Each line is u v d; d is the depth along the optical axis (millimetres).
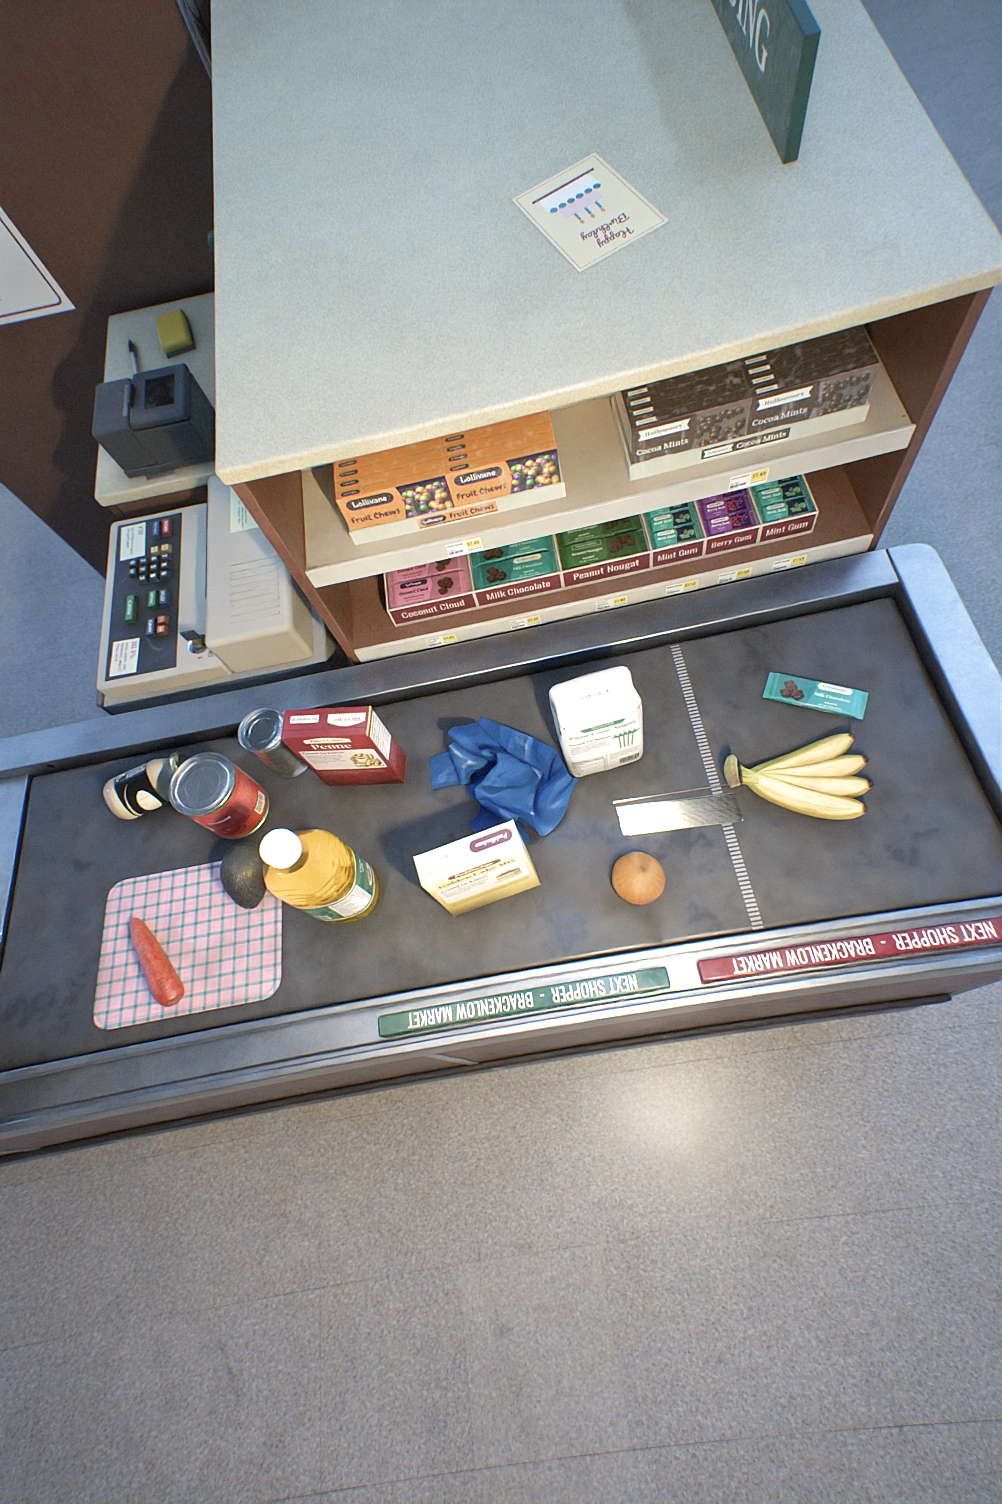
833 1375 1532
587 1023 1039
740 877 1087
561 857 1142
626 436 1082
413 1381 1634
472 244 1033
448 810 1205
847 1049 1741
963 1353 1517
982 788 1090
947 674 1135
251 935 1171
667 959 1056
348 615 1327
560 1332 1623
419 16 1271
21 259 1778
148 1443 1676
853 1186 1641
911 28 3174
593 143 1071
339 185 1133
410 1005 1089
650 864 1059
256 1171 1844
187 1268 1789
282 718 1200
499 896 1115
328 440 931
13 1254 1868
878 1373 1524
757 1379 1546
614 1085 1785
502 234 1030
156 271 1826
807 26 884
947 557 2207
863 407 1054
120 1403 1712
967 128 2896
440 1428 1598
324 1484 1597
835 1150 1670
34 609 2718
